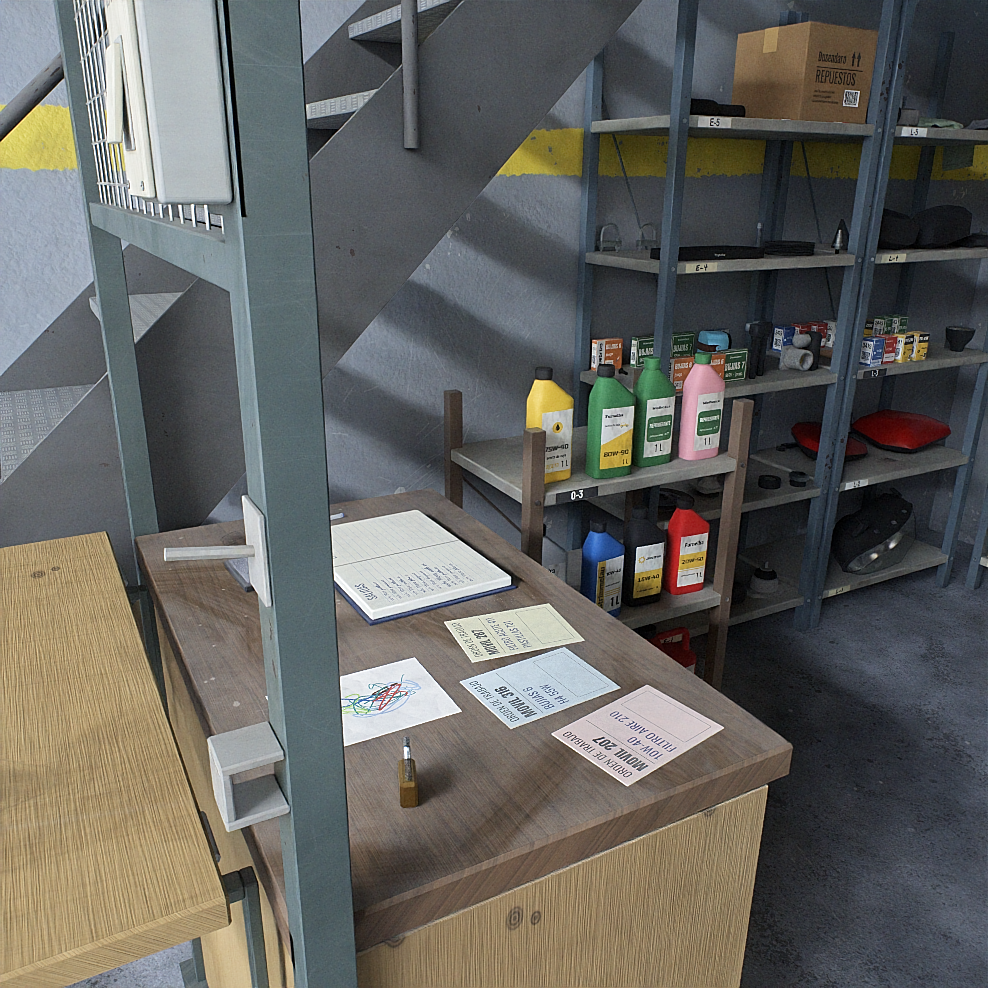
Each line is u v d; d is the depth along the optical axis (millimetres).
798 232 3057
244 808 579
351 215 1444
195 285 1362
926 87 3134
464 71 1460
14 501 1334
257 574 536
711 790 842
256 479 514
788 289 3118
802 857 2041
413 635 1087
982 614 3198
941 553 3370
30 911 641
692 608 2174
